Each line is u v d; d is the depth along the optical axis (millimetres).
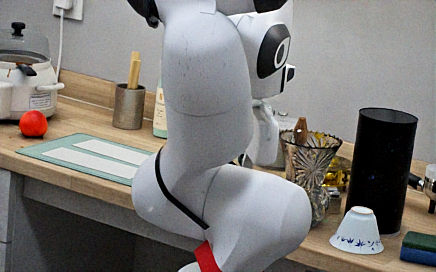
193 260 2600
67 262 2469
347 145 2362
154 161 1624
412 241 1909
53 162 2207
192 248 2101
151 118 2601
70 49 2713
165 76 1477
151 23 1511
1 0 2800
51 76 2476
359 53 2337
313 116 2413
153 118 2598
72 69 2719
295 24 2401
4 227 2277
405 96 2300
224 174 1603
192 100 1465
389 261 1901
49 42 2743
